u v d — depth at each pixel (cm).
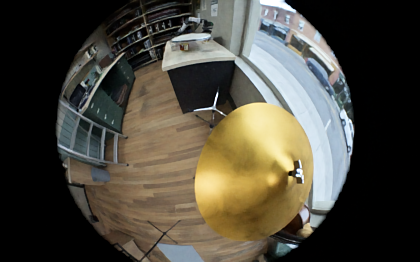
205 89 97.1
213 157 16.3
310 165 13.2
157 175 95.7
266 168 13.9
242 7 24.8
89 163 59.2
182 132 116.7
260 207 11.2
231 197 12.9
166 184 91.9
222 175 14.8
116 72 104.6
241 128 18.1
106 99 79.8
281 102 56.9
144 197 82.3
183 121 122.5
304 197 9.8
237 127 18.3
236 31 54.8
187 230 66.1
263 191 12.3
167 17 91.4
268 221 9.4
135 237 42.4
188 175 96.8
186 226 69.1
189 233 63.9
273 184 12.0
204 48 71.3
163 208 78.6
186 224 70.5
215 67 73.3
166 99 138.7
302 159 13.8
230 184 13.9
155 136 115.1
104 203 59.5
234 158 15.7
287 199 10.5
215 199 13.2
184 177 95.8
